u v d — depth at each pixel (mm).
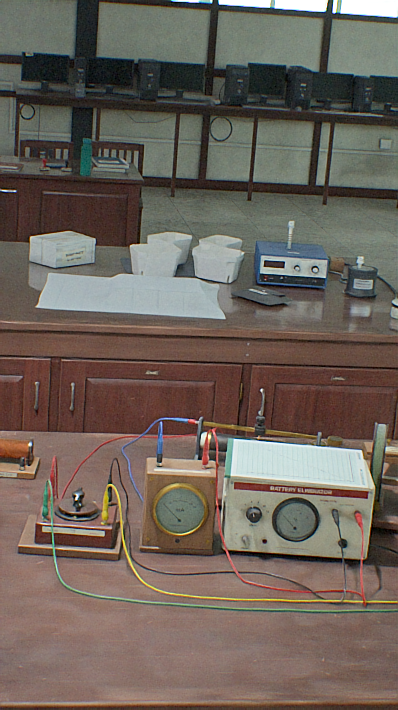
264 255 4861
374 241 10780
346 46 12584
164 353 4261
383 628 2326
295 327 4334
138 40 12306
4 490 2807
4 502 2744
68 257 4950
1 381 4199
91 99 11794
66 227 8210
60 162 8631
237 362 4305
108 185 8171
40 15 12122
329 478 2543
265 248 4967
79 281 4739
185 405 4306
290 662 2184
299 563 2562
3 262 4952
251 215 11548
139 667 2132
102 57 12117
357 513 2534
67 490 2833
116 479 2916
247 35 12428
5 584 2382
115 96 12023
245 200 12320
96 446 3109
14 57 12178
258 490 2538
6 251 5146
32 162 8536
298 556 2593
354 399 4381
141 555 2544
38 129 12418
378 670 2180
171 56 12389
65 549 2507
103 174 8260
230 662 2169
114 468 2979
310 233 10915
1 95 12261
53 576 2428
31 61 12044
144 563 2510
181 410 4310
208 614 2328
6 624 2238
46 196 8137
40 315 4239
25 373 4203
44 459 3001
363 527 2558
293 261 4871
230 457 2614
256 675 2135
